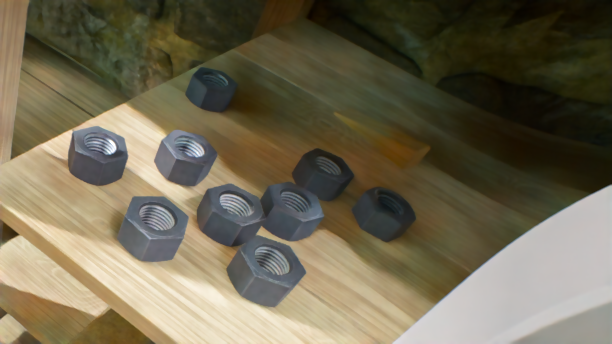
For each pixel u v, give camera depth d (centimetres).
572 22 86.1
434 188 66.0
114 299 42.9
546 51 88.4
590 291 8.4
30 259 74.6
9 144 49.3
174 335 40.9
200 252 48.0
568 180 75.1
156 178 54.1
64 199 48.8
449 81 95.8
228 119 65.8
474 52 92.5
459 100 89.6
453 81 95.3
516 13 88.1
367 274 51.1
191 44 127.9
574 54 87.6
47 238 44.9
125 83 145.0
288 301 46.2
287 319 44.7
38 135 125.8
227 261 47.9
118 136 52.0
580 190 73.5
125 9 135.2
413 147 65.8
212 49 124.3
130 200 50.8
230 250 49.0
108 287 42.8
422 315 48.9
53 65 149.6
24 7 39.5
